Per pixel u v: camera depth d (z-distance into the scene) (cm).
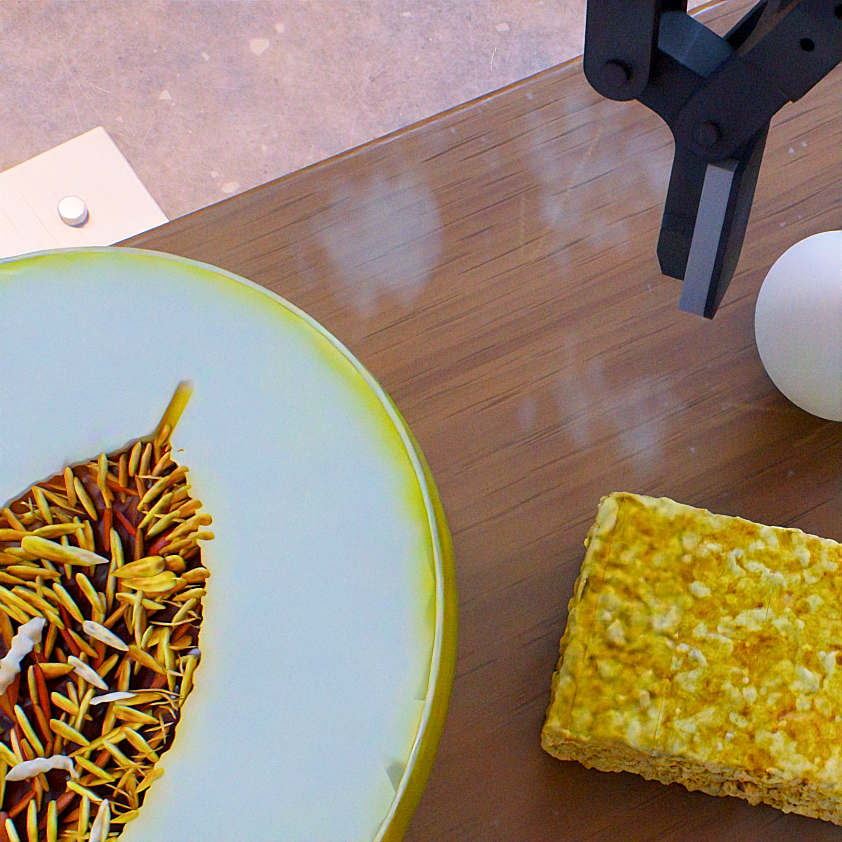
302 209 51.5
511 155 52.9
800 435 51.7
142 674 39.9
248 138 149.7
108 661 39.8
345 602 39.1
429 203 52.1
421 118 152.6
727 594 46.9
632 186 53.2
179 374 40.3
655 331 52.0
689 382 51.7
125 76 149.7
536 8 157.2
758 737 45.9
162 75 150.2
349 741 38.5
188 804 38.6
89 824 38.9
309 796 38.4
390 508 39.3
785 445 51.6
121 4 151.4
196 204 147.4
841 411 49.3
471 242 51.9
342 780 38.4
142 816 38.7
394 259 51.4
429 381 50.5
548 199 52.7
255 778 38.6
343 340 50.5
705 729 45.8
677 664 46.1
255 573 39.4
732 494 50.9
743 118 37.1
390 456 39.5
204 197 147.7
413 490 39.3
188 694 39.3
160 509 40.0
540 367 51.2
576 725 45.5
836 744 46.2
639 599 46.6
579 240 52.5
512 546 49.5
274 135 150.1
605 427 50.9
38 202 144.2
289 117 150.8
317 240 51.3
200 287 40.6
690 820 48.1
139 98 149.3
